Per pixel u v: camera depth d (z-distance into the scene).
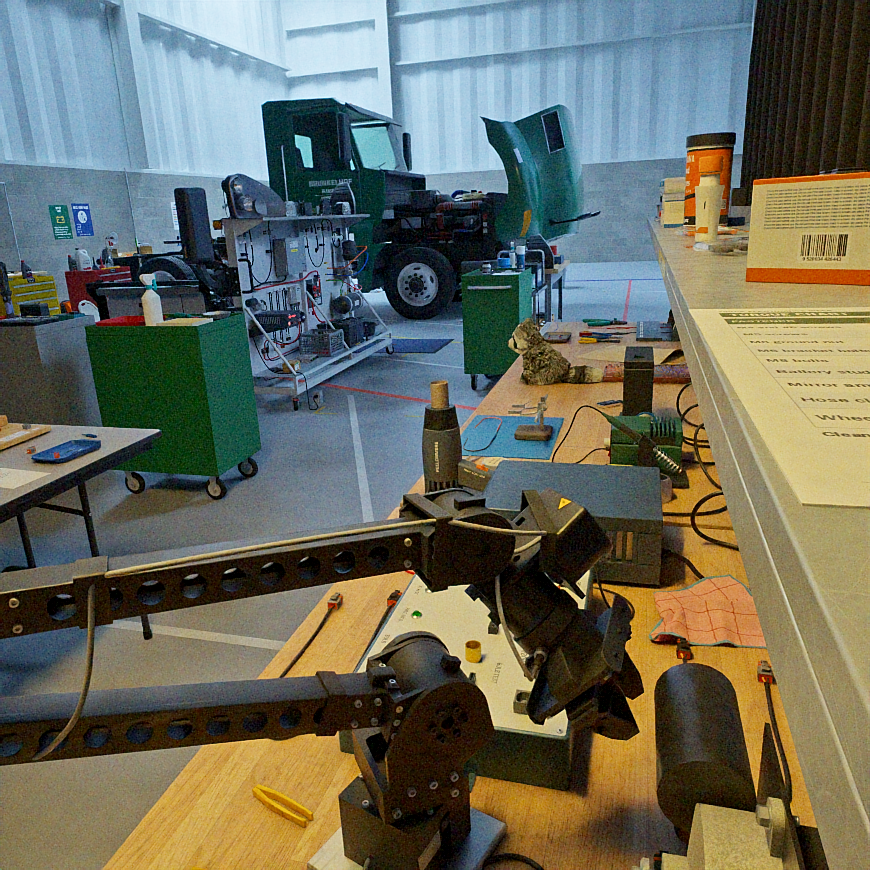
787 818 0.381
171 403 3.681
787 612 0.126
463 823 0.642
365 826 0.607
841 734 0.092
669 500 1.391
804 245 0.483
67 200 12.322
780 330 0.318
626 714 0.586
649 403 1.730
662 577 1.109
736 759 0.451
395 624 0.904
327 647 0.970
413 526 0.523
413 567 0.556
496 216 10.108
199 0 15.888
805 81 1.968
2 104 11.177
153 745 0.508
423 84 19.041
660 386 2.271
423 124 19.357
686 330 0.411
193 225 5.010
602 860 0.634
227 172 17.297
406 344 8.204
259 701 0.535
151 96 14.535
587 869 0.626
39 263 11.798
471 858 0.629
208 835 0.680
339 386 6.320
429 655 0.609
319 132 11.714
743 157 3.130
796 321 0.339
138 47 13.471
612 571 1.085
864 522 0.129
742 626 0.959
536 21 17.842
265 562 0.506
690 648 0.908
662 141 17.897
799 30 2.081
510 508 1.106
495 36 18.199
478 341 5.734
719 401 0.238
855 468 0.153
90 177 12.814
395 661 0.616
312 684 0.569
